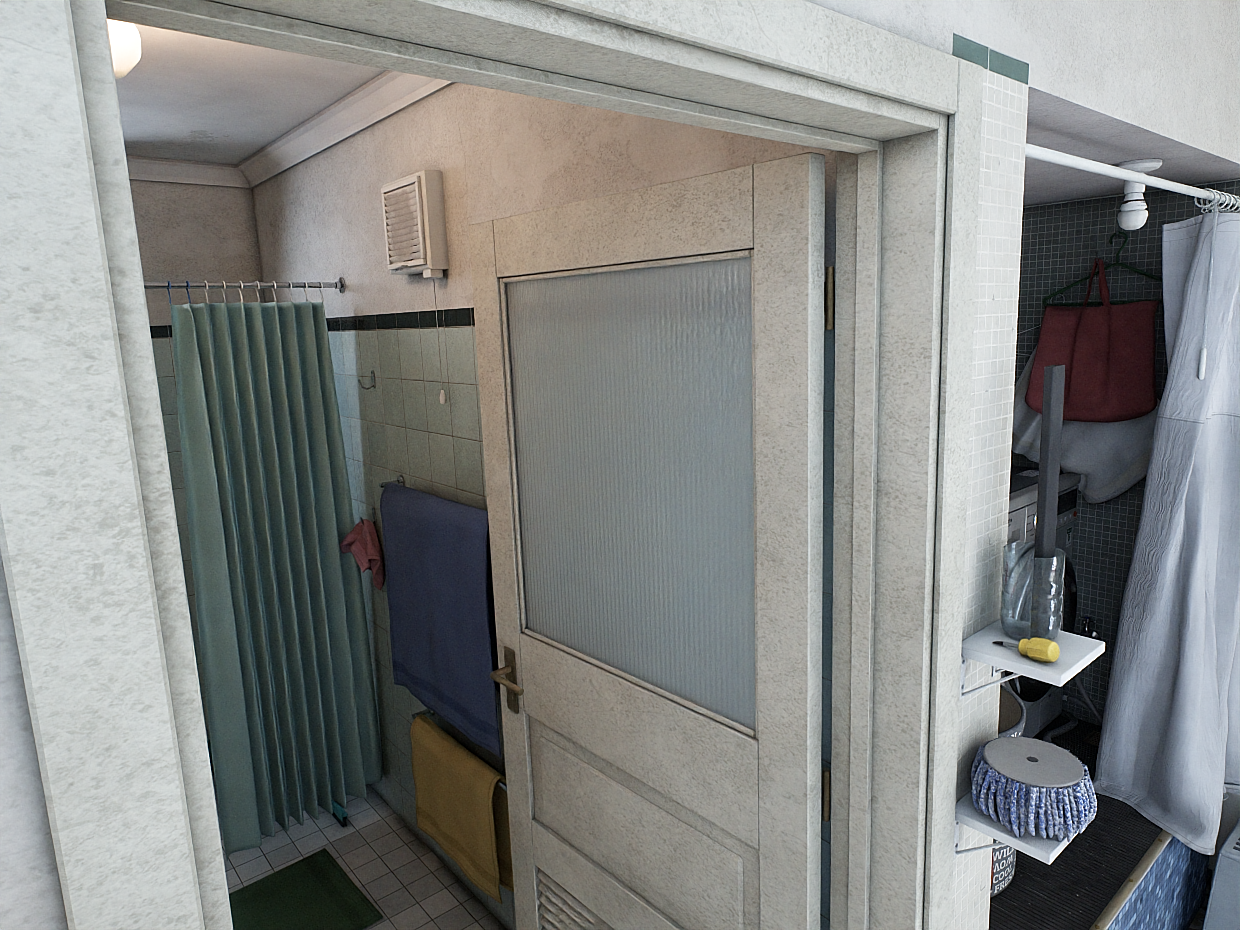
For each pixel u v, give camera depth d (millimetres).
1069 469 2502
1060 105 1260
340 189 2580
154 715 468
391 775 2977
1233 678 2150
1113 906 1811
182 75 2051
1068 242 2455
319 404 2639
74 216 418
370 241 2460
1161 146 1630
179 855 486
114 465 442
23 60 398
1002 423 1201
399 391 2451
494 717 2064
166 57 1914
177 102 2285
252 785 2608
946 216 1019
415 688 2409
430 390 2289
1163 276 2007
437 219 2072
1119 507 2450
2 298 402
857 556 1160
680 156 1414
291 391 2620
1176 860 2130
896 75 895
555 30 614
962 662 1192
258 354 2521
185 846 488
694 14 687
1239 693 2150
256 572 2558
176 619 483
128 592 453
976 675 1235
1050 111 1297
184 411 2434
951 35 990
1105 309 2312
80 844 451
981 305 1117
